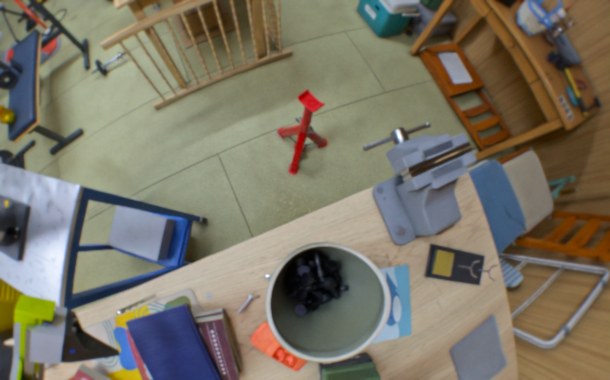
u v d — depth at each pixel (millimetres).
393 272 422
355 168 1348
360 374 344
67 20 1444
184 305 363
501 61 1131
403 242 412
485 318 416
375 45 1402
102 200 489
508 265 838
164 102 1338
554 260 724
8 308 1030
